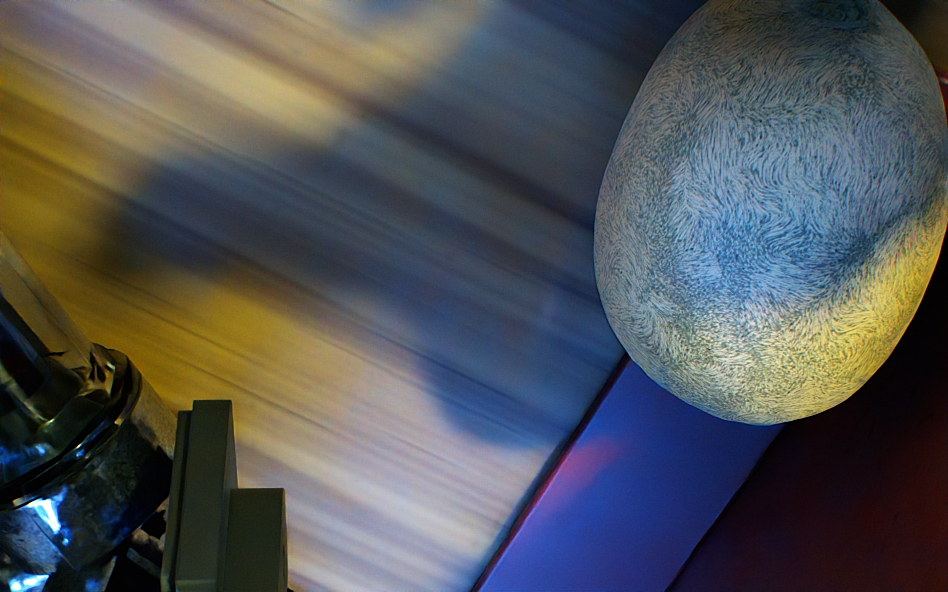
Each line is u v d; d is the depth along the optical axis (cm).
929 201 24.0
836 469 27.8
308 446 32.1
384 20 28.0
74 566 30.1
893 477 25.8
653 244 24.4
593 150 28.7
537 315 30.3
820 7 24.3
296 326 30.9
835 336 24.2
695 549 31.8
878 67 23.5
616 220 25.2
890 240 23.8
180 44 28.6
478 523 32.5
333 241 30.0
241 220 30.0
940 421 25.2
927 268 24.6
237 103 29.0
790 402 24.9
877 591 24.7
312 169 29.4
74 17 28.5
